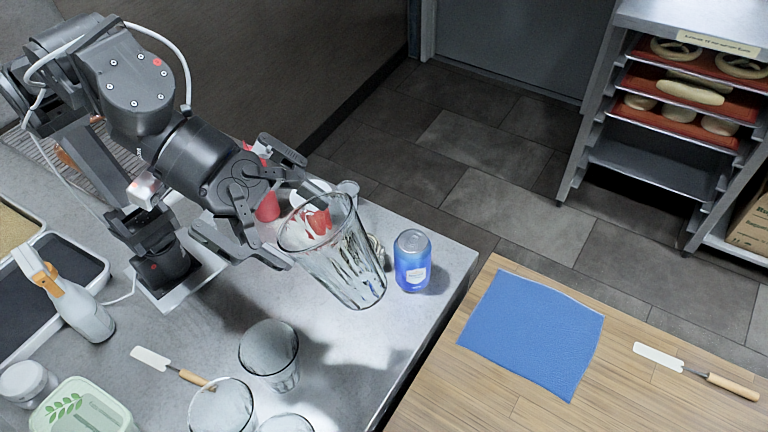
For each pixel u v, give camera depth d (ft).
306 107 7.634
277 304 3.102
